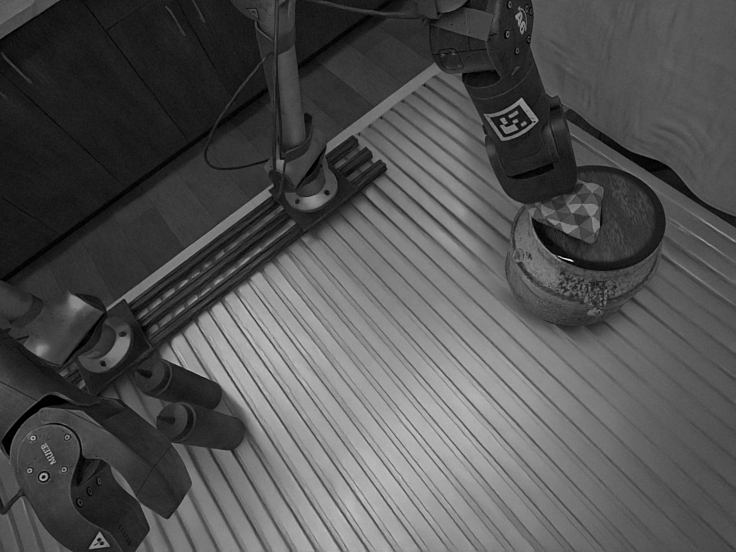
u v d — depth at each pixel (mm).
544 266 624
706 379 665
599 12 722
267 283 869
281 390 778
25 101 1578
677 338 705
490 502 652
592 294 598
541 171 517
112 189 2014
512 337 745
